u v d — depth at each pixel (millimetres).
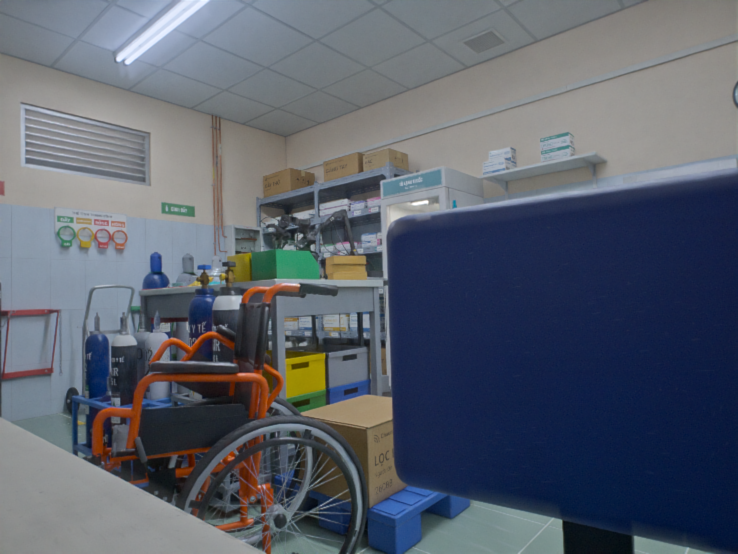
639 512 389
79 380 3890
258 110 4860
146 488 2148
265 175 5240
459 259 482
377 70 4093
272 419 1234
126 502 143
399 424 520
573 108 3537
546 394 432
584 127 3485
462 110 4138
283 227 2854
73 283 3896
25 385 3614
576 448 417
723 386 359
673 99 3128
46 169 3822
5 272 3560
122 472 1129
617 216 402
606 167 3386
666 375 380
